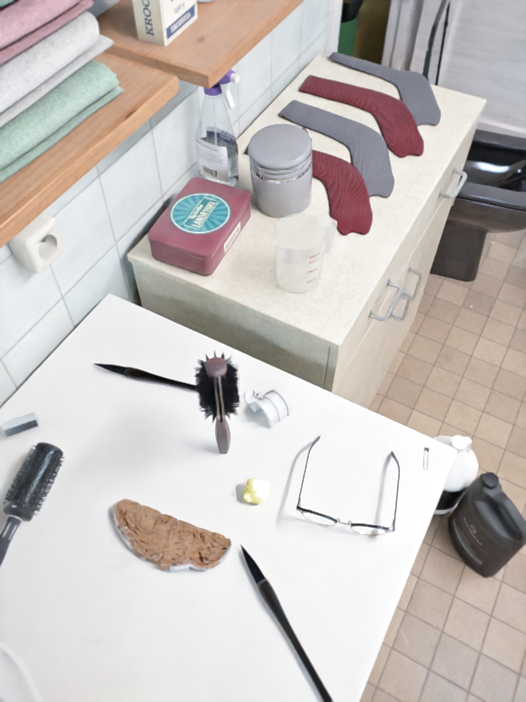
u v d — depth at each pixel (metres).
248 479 0.908
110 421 0.997
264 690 0.771
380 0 2.615
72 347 1.086
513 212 1.972
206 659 0.792
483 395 2.048
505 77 2.393
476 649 1.591
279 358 1.179
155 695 0.768
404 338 2.081
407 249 1.316
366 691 1.533
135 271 1.210
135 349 1.084
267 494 0.902
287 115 1.425
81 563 0.863
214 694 0.769
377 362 1.653
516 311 2.265
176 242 1.102
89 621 0.818
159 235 1.112
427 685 1.542
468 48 2.378
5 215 0.549
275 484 0.934
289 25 1.440
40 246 0.930
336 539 0.884
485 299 2.299
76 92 0.597
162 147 1.170
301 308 1.089
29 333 1.036
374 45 2.763
